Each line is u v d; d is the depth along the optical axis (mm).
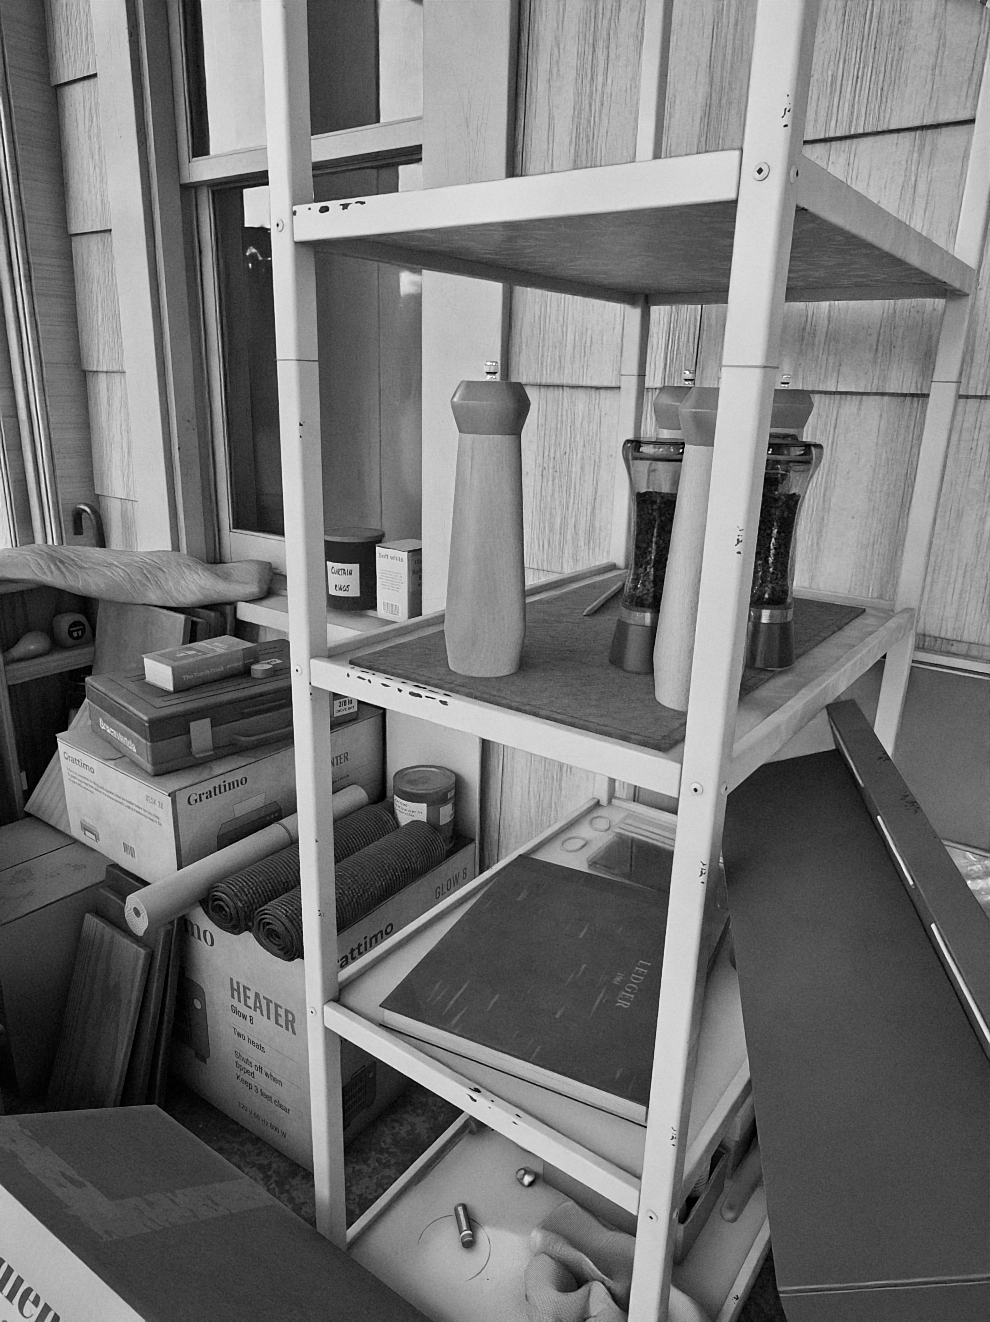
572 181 526
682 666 667
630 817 1289
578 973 910
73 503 2093
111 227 1861
